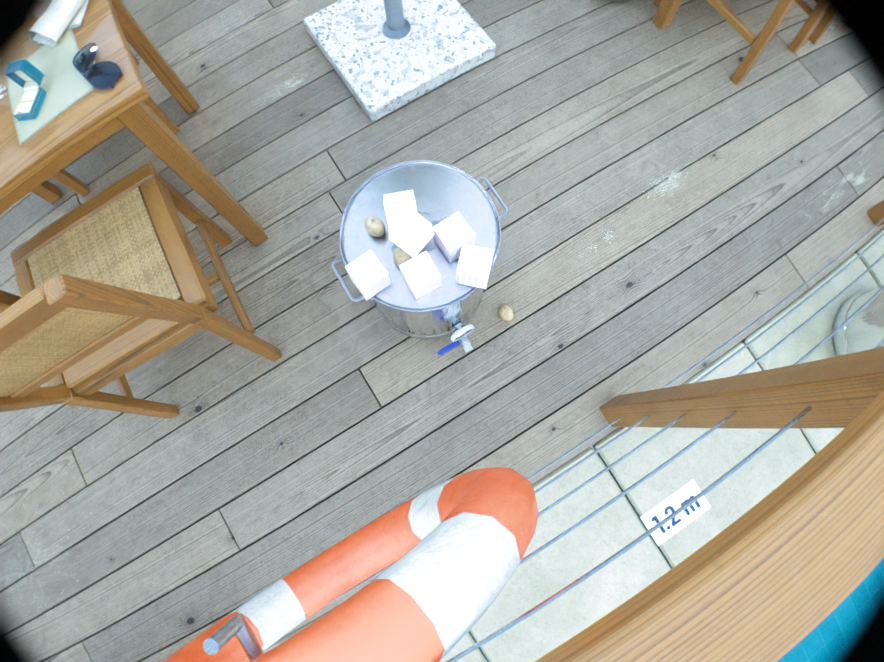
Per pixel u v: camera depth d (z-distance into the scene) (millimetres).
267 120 1565
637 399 1102
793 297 1380
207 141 1562
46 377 799
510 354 1383
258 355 1413
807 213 1430
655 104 1521
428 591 334
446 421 1355
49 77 757
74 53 764
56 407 1409
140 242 1012
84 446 1382
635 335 1379
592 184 1473
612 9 1603
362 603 333
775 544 297
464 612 337
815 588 289
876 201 1430
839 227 1417
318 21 1561
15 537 1334
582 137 1505
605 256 1427
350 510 1320
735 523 329
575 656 298
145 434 1382
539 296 1412
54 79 755
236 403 1389
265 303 1443
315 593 724
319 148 1535
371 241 1032
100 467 1368
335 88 1577
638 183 1468
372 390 1382
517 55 1575
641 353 1369
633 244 1431
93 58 759
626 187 1467
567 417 1344
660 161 1480
